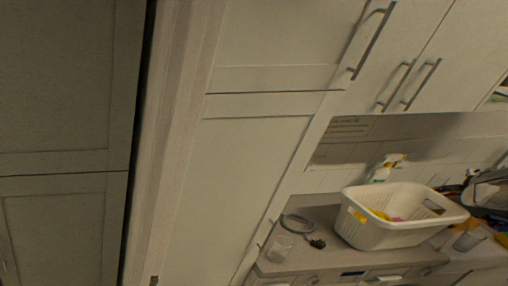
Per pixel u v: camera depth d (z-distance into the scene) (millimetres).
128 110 905
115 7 744
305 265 1468
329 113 1005
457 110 1285
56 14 742
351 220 1528
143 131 950
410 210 1622
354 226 1604
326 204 1817
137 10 746
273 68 895
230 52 860
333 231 1645
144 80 903
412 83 1188
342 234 1600
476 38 1101
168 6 661
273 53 873
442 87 1211
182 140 848
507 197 1291
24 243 1223
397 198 1635
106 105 896
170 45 696
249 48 858
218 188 1171
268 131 1033
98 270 1374
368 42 873
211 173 1122
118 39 782
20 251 1250
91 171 1028
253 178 1156
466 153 1805
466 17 1052
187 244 1359
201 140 1031
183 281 1534
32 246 1238
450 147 1765
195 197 1189
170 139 831
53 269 1341
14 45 775
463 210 1430
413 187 1594
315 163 1730
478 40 1106
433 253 1532
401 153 1757
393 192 1610
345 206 1543
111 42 792
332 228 1663
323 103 980
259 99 952
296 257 1505
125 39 784
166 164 881
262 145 1066
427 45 1101
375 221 1390
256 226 1326
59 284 1413
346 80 939
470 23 1066
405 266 1511
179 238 1329
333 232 1639
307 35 851
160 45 717
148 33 839
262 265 1466
